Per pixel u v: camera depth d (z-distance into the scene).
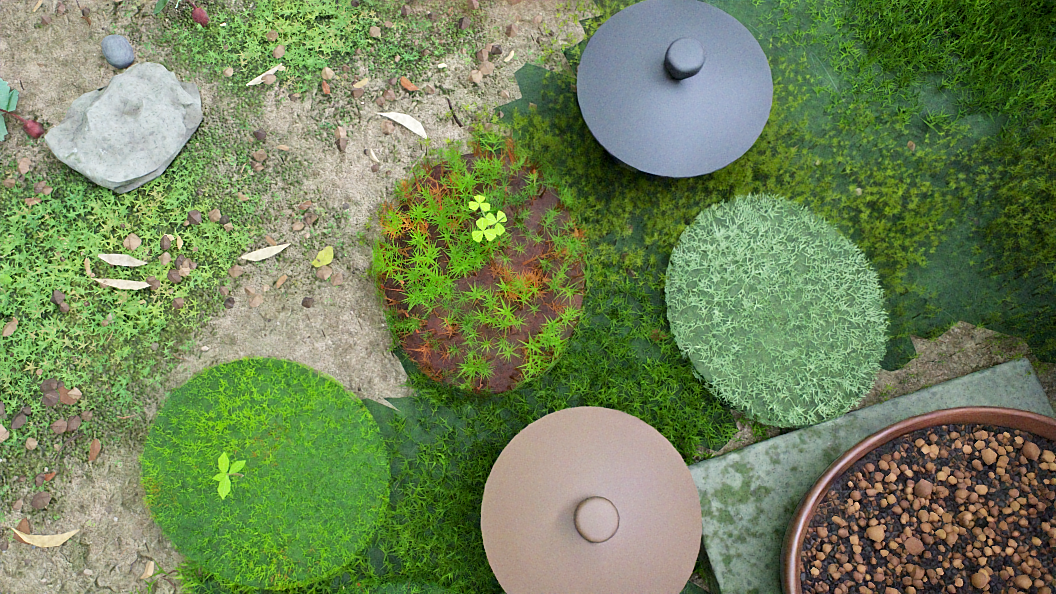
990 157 0.557
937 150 0.558
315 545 0.478
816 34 0.577
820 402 0.500
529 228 0.520
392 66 0.572
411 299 0.480
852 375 0.503
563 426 0.446
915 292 0.535
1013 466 0.450
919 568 0.431
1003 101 0.556
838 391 0.501
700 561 0.495
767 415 0.501
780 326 0.504
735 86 0.487
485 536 0.436
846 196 0.550
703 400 0.515
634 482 0.432
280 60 0.574
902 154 0.557
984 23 0.575
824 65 0.572
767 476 0.487
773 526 0.480
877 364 0.506
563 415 0.450
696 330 0.509
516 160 0.540
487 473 0.505
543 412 0.516
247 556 0.476
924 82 0.569
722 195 0.550
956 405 0.505
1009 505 0.445
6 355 0.527
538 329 0.505
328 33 0.580
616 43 0.496
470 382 0.499
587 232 0.531
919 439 0.447
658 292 0.534
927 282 0.537
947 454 0.448
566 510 0.425
